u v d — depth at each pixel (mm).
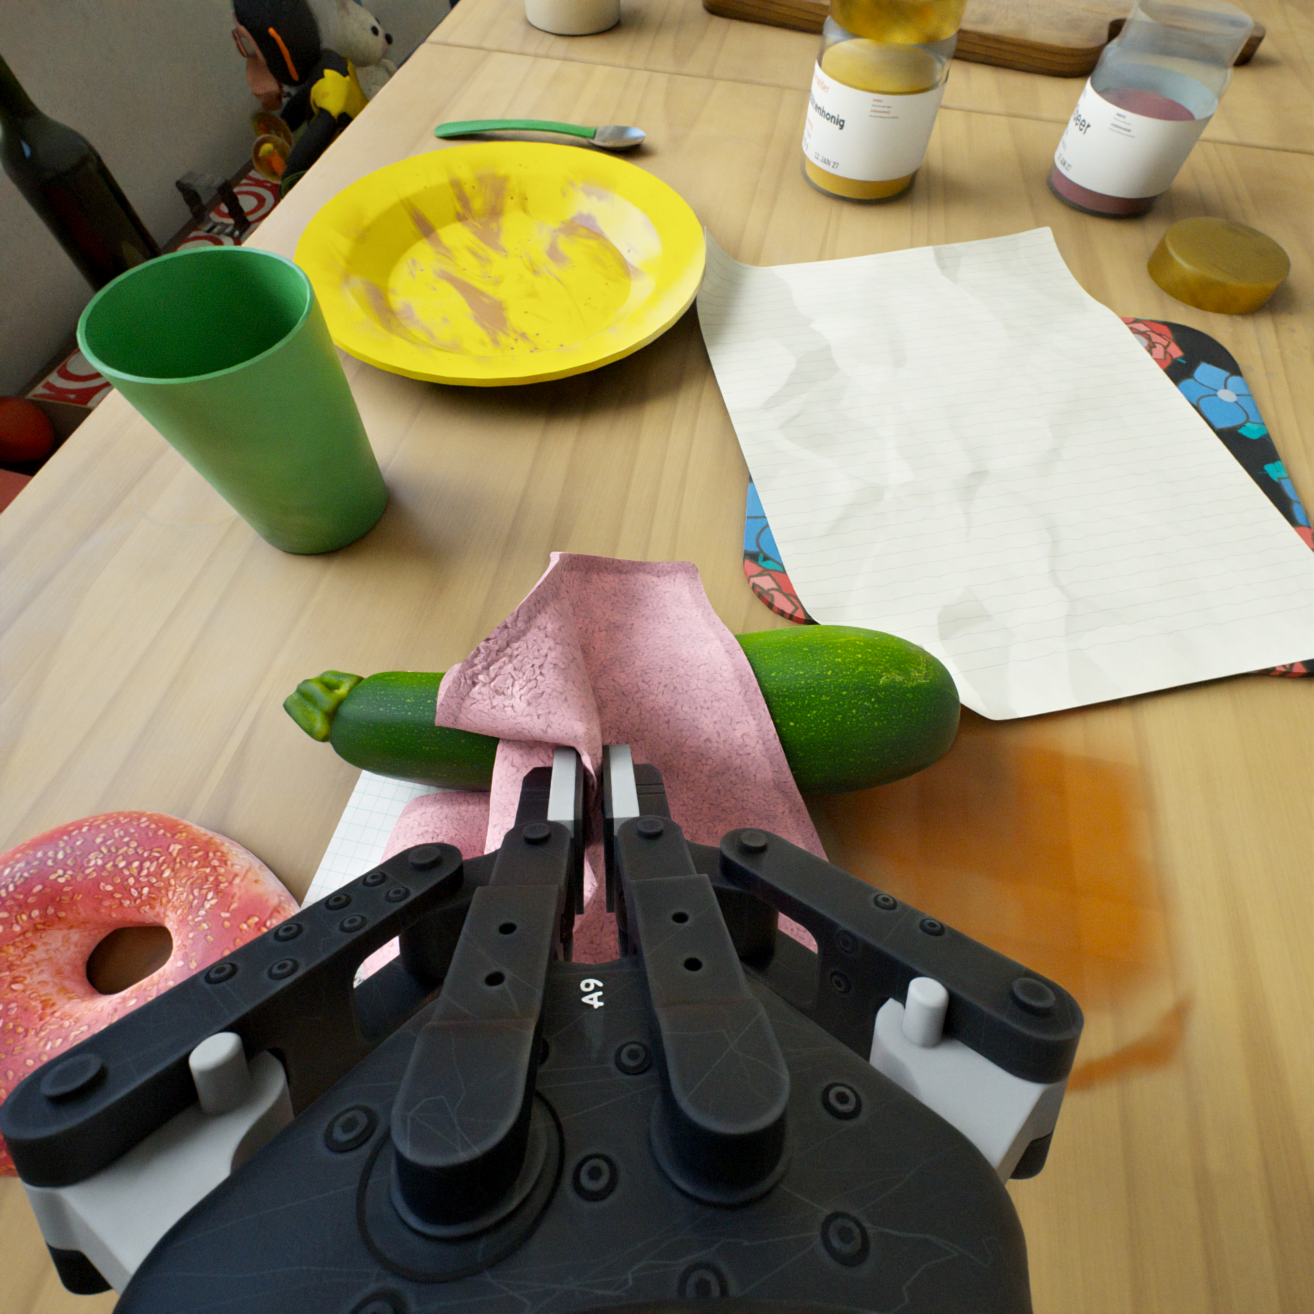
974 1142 76
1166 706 241
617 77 466
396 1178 64
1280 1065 188
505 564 262
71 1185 69
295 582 255
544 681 149
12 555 257
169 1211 67
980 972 91
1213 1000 195
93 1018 165
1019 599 256
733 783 187
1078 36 480
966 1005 87
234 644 242
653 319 306
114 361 203
